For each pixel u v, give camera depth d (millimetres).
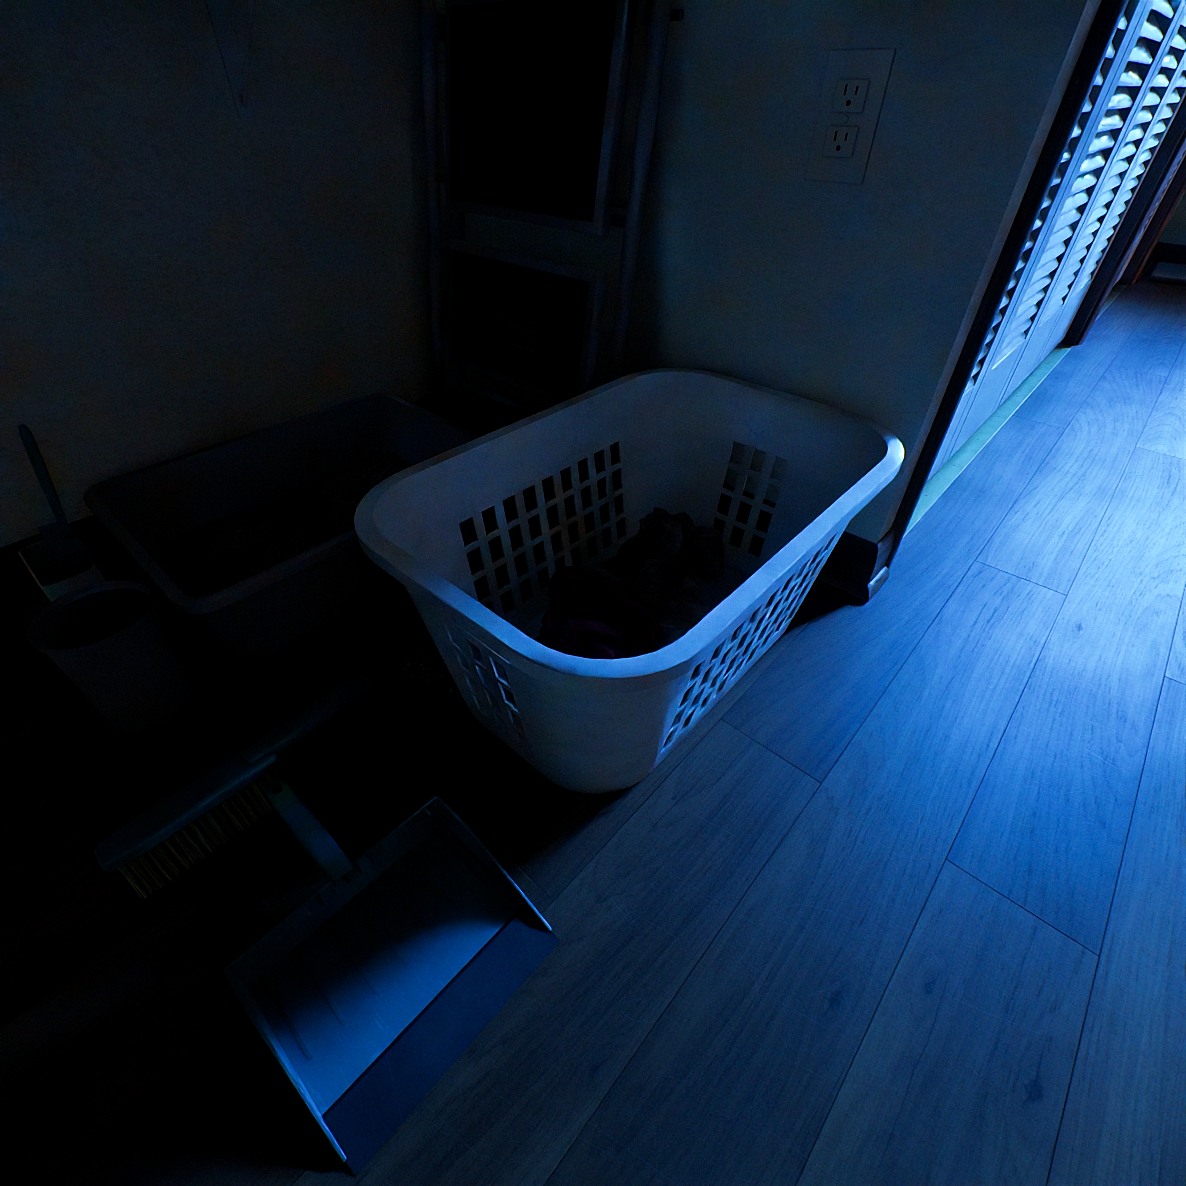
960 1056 477
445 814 600
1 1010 498
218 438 1000
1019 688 770
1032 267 980
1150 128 1256
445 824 621
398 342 1164
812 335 790
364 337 1110
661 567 794
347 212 995
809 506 830
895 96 620
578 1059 475
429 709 739
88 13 697
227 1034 486
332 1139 431
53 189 737
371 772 671
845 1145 437
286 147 894
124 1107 451
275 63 842
